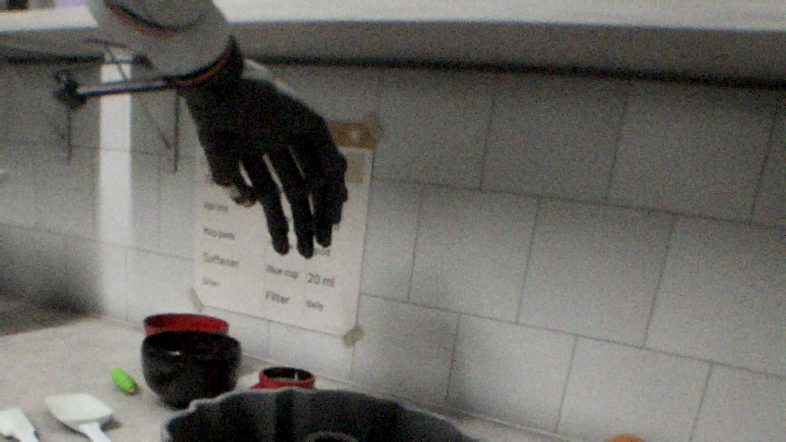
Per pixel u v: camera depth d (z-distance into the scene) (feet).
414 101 2.878
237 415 2.078
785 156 2.282
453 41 2.279
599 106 2.535
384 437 2.167
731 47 1.817
